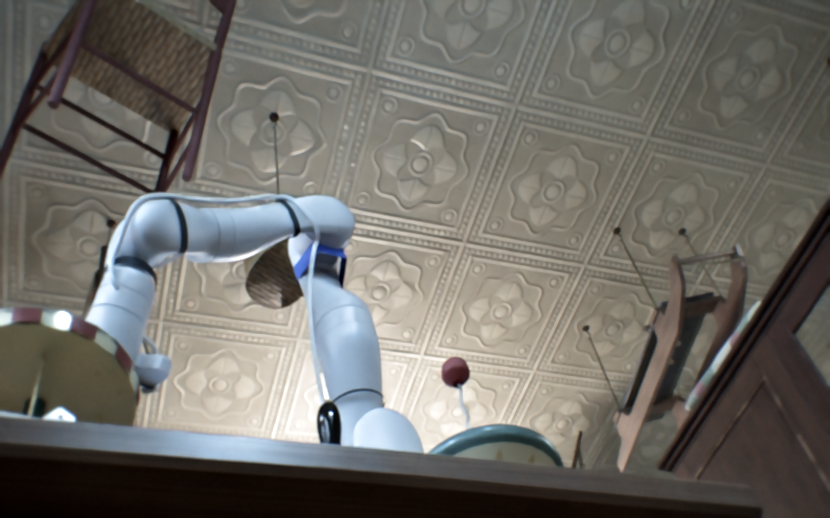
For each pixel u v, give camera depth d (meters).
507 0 2.961
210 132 3.066
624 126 3.349
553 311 3.877
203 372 3.737
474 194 3.419
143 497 0.541
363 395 1.137
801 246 2.261
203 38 2.360
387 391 4.003
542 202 3.500
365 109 3.113
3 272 3.268
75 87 2.888
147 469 0.527
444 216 3.458
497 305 3.797
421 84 3.092
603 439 4.483
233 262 3.417
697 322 3.429
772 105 3.410
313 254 1.265
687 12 3.106
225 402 3.866
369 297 3.644
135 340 1.043
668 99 3.311
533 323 3.901
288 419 4.000
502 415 4.240
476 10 2.963
